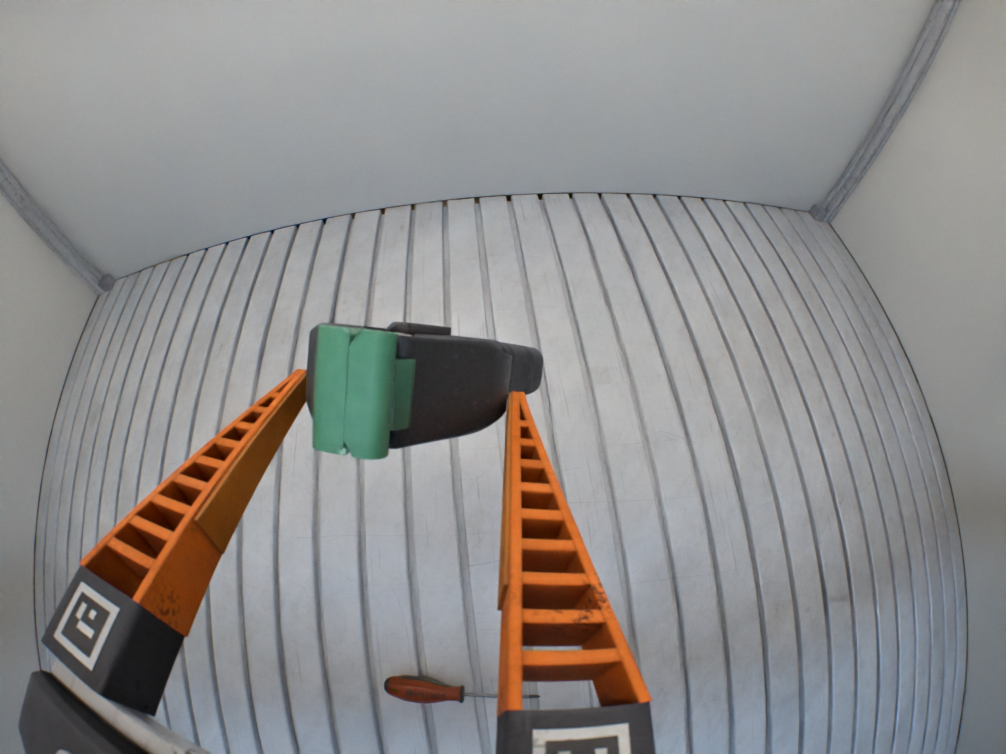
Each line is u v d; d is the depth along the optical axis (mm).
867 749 162
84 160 286
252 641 278
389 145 457
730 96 396
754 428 402
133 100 258
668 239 528
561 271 508
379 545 337
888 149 376
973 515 260
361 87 369
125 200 387
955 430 325
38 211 294
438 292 476
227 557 319
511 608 58
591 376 422
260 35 266
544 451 96
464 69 370
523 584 63
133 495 338
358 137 435
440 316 459
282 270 509
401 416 77
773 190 558
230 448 82
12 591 177
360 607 308
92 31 139
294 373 115
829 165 482
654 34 326
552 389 414
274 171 449
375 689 277
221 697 239
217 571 310
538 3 296
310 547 332
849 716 201
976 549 236
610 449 383
